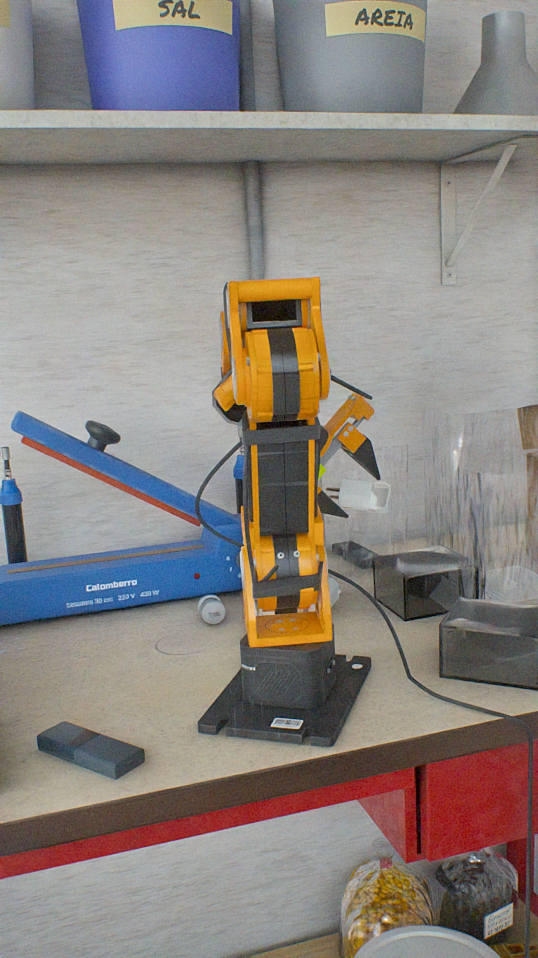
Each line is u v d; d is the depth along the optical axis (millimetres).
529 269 1406
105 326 1225
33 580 1092
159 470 1285
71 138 992
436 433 1409
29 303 1190
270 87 1234
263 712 823
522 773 858
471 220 1277
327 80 1059
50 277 1192
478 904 1374
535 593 1125
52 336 1207
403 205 1324
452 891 1381
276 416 746
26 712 869
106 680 934
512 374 1431
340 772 766
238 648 1002
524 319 1420
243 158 1203
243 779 739
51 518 1251
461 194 1348
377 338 1350
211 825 764
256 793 745
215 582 1163
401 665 934
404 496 1412
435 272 1359
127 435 1262
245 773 739
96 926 1387
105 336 1228
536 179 1382
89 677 944
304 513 818
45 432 1090
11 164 1147
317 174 1276
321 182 1280
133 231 1214
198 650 1002
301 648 822
